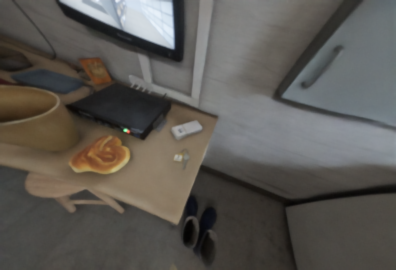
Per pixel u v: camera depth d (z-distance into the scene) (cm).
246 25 39.7
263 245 96.2
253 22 38.8
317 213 86.5
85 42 63.6
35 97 39.6
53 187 61.8
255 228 101.5
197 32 42.9
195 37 45.9
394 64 32.3
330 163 68.0
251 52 43.7
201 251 85.1
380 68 33.0
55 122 35.9
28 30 70.8
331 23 33.3
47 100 40.3
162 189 40.4
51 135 36.9
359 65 33.2
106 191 37.9
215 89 57.7
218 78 53.6
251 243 95.5
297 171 80.6
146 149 48.5
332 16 34.4
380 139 52.9
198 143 54.4
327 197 90.0
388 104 37.4
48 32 67.3
